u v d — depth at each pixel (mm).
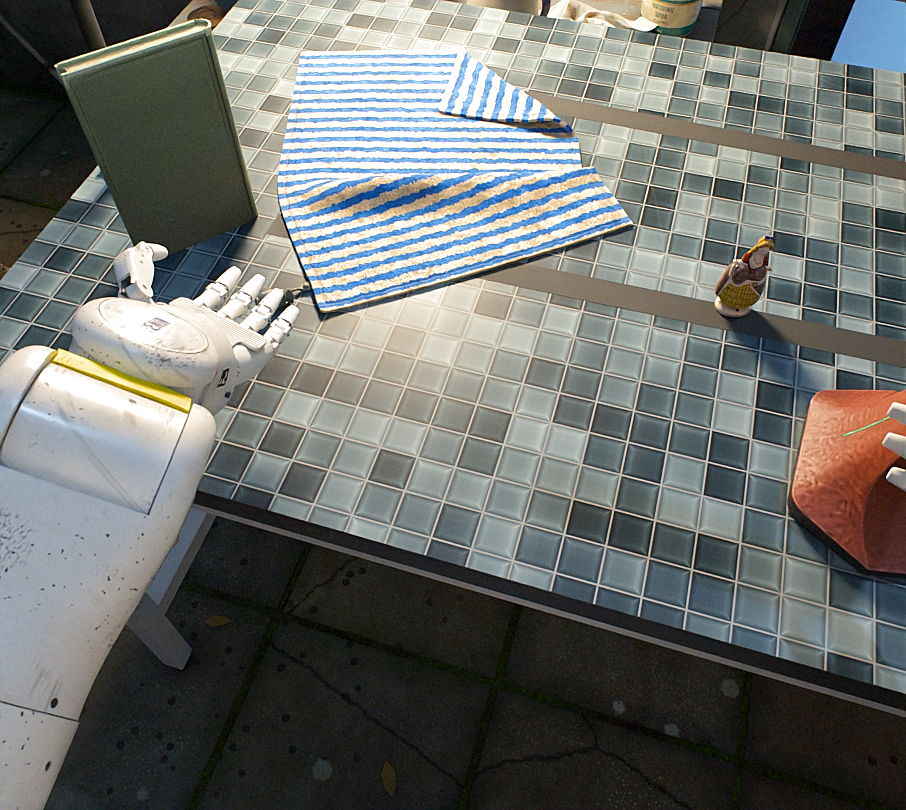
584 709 1315
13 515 326
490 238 820
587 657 1363
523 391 714
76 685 333
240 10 1082
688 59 1007
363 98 959
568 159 891
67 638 326
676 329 754
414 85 974
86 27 768
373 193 840
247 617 1408
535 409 703
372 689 1335
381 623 1400
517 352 739
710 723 1300
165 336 425
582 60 1007
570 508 647
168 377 409
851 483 609
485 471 667
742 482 659
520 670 1351
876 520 602
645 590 607
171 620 1407
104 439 354
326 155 898
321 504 651
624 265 802
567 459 673
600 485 659
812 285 784
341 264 801
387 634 1388
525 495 654
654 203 854
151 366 403
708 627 590
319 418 699
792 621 592
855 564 609
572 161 889
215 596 1432
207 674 1352
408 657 1367
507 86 953
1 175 2099
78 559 332
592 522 639
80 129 2207
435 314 767
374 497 654
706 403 705
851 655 577
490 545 629
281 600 1427
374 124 930
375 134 920
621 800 1235
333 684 1340
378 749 1281
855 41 1856
